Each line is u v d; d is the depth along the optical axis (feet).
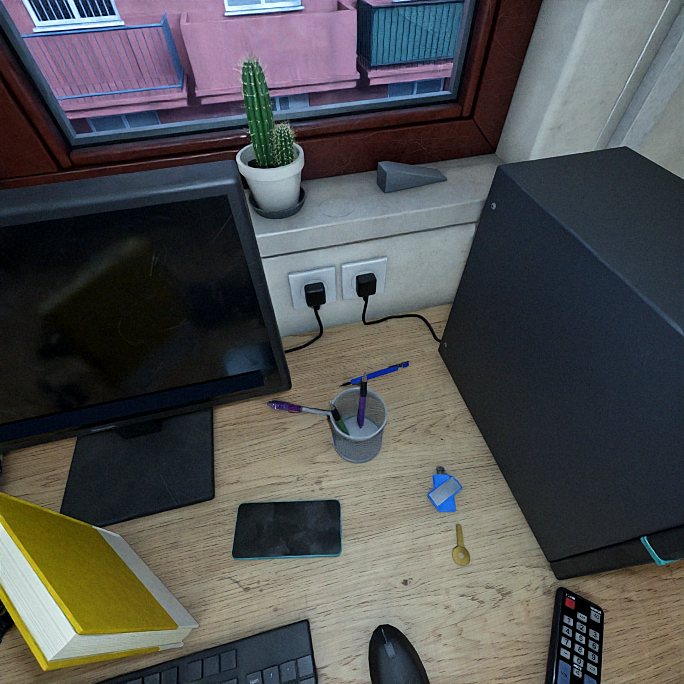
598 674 1.267
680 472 0.874
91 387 1.323
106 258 0.945
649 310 0.868
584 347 1.086
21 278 0.932
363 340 2.319
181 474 1.762
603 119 1.733
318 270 2.006
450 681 1.311
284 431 1.939
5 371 1.164
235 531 1.612
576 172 1.261
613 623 1.402
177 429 1.912
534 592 1.470
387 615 1.435
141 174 0.886
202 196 0.883
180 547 1.604
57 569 0.946
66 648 0.807
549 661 1.308
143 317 1.128
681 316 0.833
